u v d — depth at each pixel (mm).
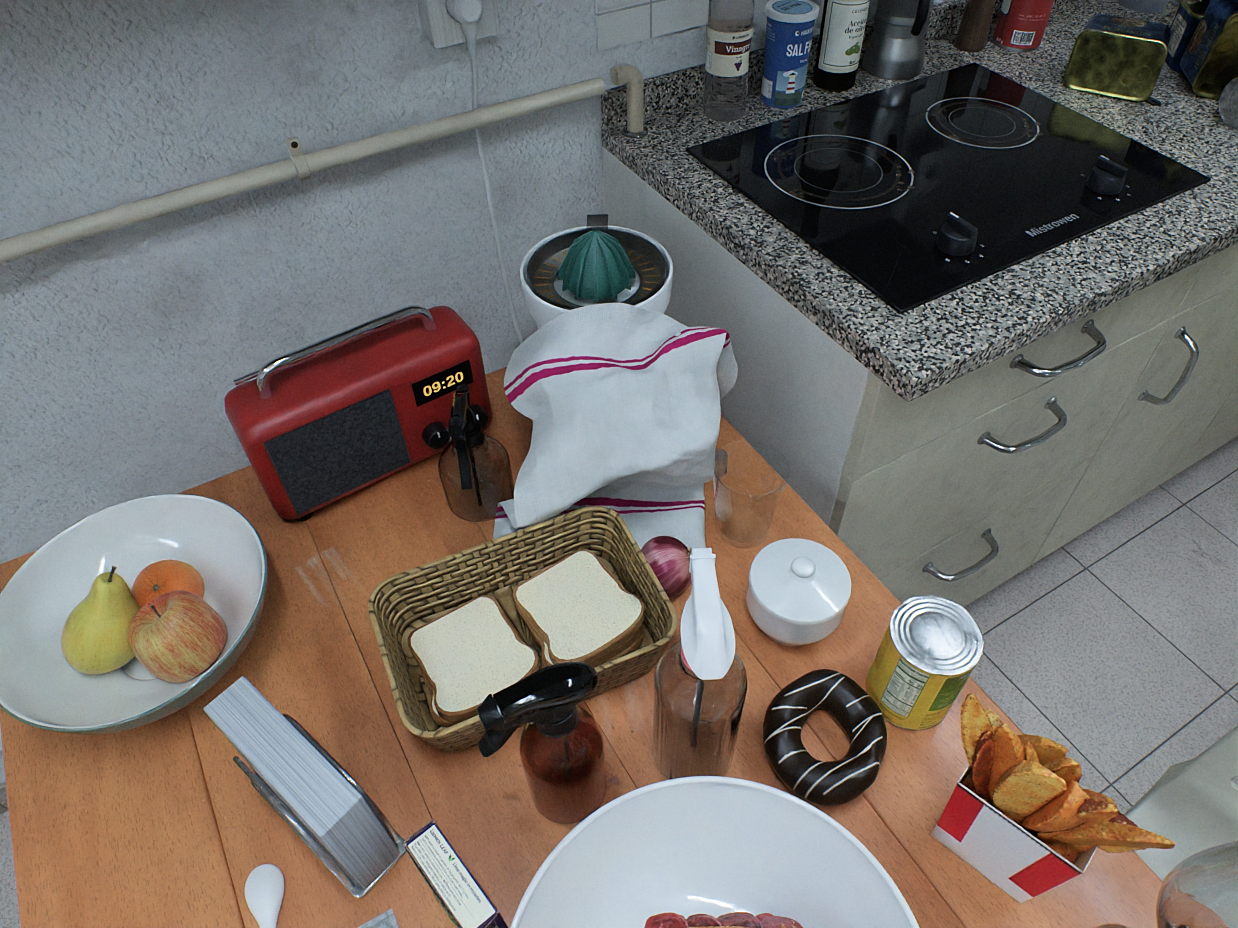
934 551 1276
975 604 1684
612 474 799
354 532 898
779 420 1061
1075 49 1199
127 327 1011
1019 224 979
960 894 647
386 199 1080
